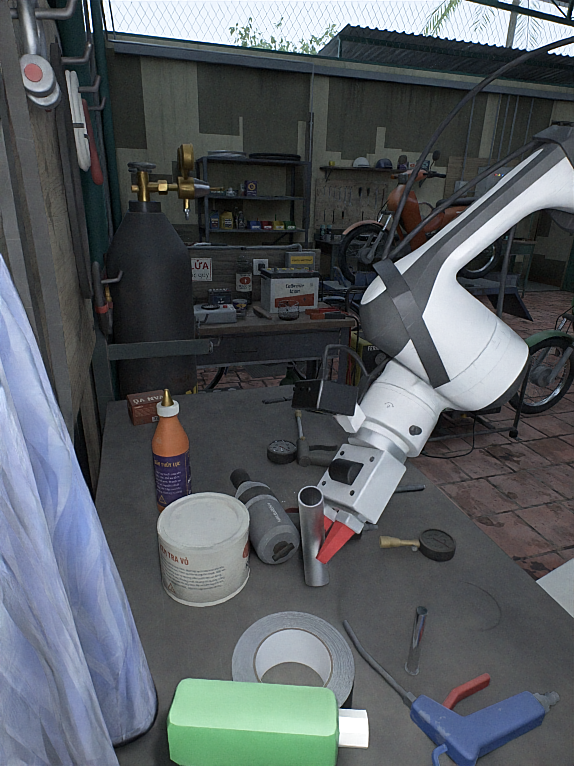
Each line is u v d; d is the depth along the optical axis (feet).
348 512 1.620
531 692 1.649
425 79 19.526
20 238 0.924
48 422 0.698
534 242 22.593
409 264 1.441
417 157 20.886
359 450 1.749
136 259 3.744
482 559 2.262
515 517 7.045
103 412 3.950
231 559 1.938
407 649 1.797
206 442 3.277
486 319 1.458
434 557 2.223
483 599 2.033
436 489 2.806
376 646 1.805
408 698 1.563
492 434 9.572
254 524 2.195
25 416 0.671
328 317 7.443
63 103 1.754
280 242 20.450
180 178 3.887
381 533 2.421
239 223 17.849
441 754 1.457
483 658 1.769
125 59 16.525
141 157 17.746
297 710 0.664
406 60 22.297
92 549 0.797
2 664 0.683
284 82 18.258
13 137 1.542
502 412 10.601
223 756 0.657
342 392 1.598
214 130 18.142
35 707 0.747
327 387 1.575
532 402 11.179
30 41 1.284
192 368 4.356
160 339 4.005
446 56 21.835
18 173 1.567
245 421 3.600
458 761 1.417
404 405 1.680
